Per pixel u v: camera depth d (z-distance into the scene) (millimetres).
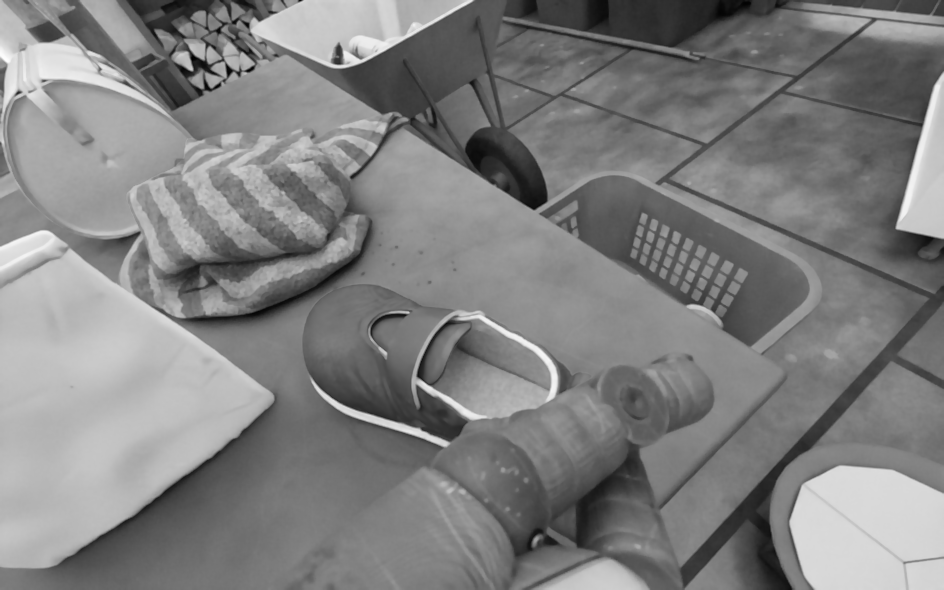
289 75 646
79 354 174
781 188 1240
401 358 187
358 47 1513
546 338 247
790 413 864
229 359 298
